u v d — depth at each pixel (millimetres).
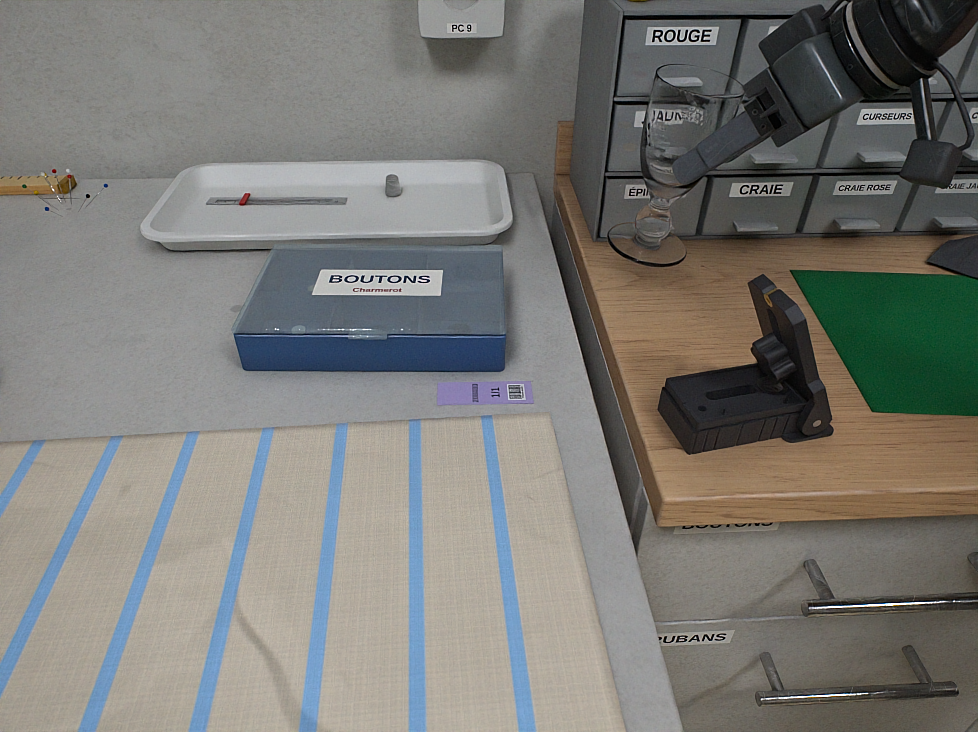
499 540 397
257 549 391
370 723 315
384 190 774
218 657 340
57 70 742
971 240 673
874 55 406
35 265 643
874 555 515
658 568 510
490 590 371
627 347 548
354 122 794
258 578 376
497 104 790
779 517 441
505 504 418
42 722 315
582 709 321
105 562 383
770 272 643
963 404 495
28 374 516
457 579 376
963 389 509
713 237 692
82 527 402
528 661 339
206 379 513
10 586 371
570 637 350
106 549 390
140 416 480
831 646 595
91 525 403
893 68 404
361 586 372
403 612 360
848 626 576
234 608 361
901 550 513
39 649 342
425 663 338
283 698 324
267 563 383
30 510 412
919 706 677
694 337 560
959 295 612
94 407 487
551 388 507
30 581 373
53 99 760
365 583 374
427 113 792
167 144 798
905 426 478
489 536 399
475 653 342
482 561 385
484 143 817
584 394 502
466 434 466
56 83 750
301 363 515
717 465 447
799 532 492
